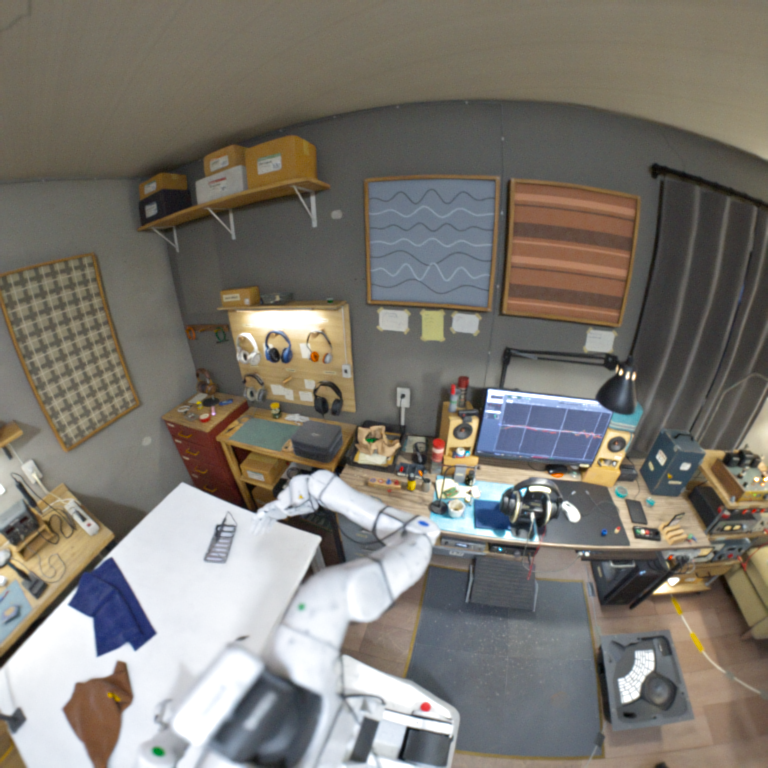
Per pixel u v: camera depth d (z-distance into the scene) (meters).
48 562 0.696
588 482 1.184
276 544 0.992
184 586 0.790
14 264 0.740
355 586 0.382
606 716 0.599
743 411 0.870
